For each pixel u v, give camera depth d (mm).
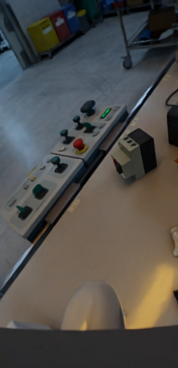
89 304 81
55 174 543
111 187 459
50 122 2366
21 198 539
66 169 536
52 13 3758
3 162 2182
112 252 368
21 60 4081
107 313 80
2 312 362
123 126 598
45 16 3807
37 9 3793
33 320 337
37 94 3036
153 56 2574
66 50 4040
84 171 553
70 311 81
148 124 548
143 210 398
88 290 90
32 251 460
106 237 389
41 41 3772
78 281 355
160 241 350
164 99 594
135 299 308
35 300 358
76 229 423
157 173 440
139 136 398
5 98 3441
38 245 470
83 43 3972
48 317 332
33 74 3743
